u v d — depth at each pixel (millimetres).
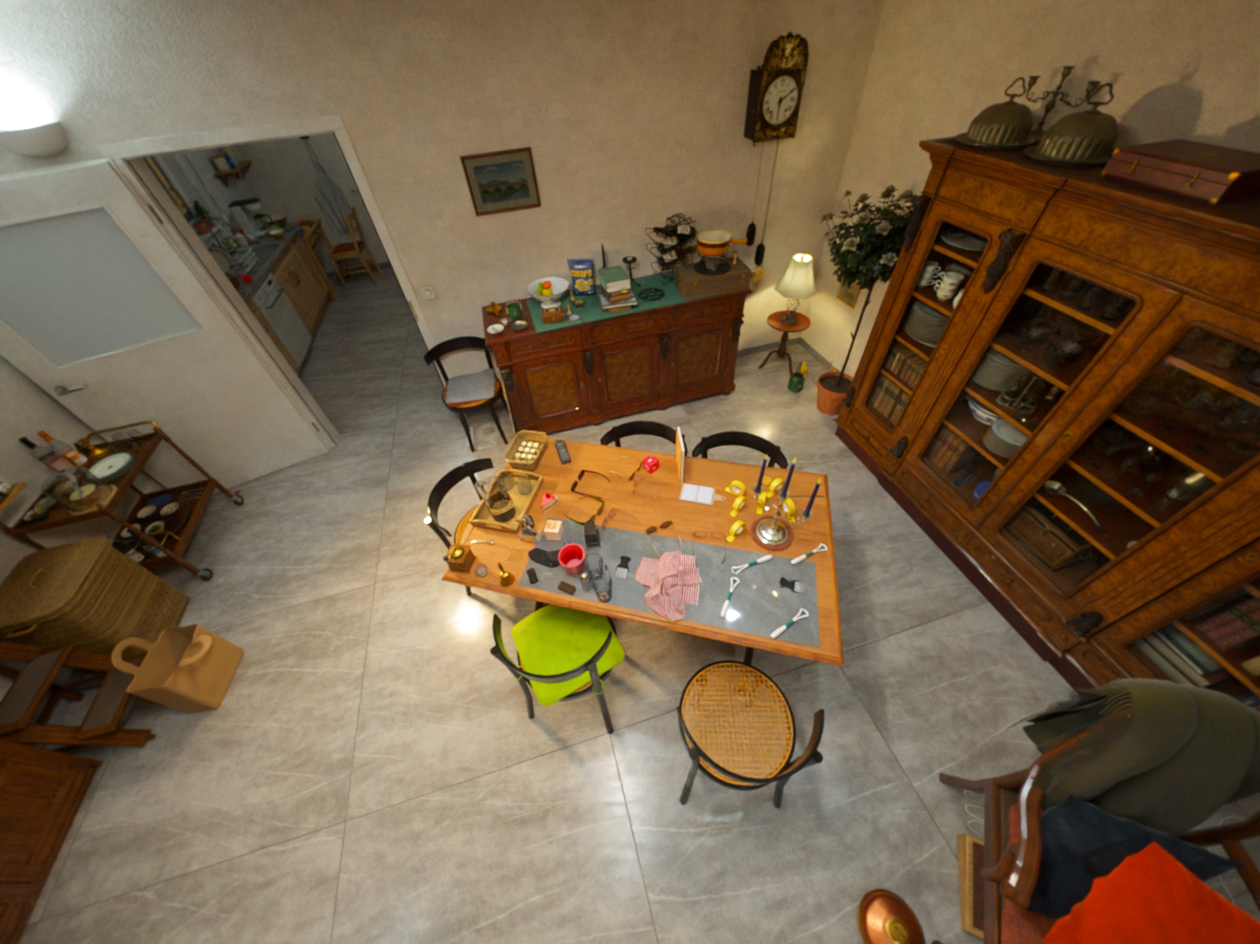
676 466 2205
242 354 2885
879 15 2637
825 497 2012
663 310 3008
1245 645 1585
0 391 2341
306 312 4778
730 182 3071
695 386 3619
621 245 3164
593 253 3148
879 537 2711
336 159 5350
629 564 1832
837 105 2918
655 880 1705
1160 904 1069
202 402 2934
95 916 1718
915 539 2685
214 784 2014
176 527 2728
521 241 2962
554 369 3143
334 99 2246
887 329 2627
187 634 2253
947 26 2300
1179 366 1480
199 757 2095
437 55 2241
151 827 1913
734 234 3340
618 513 2022
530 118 2523
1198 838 1255
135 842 1878
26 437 2411
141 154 2174
